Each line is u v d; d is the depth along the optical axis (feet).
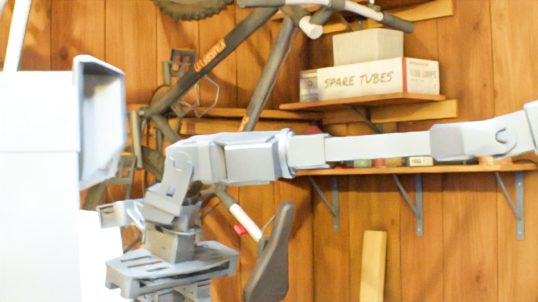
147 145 8.873
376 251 11.209
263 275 7.137
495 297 10.023
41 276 1.319
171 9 8.192
